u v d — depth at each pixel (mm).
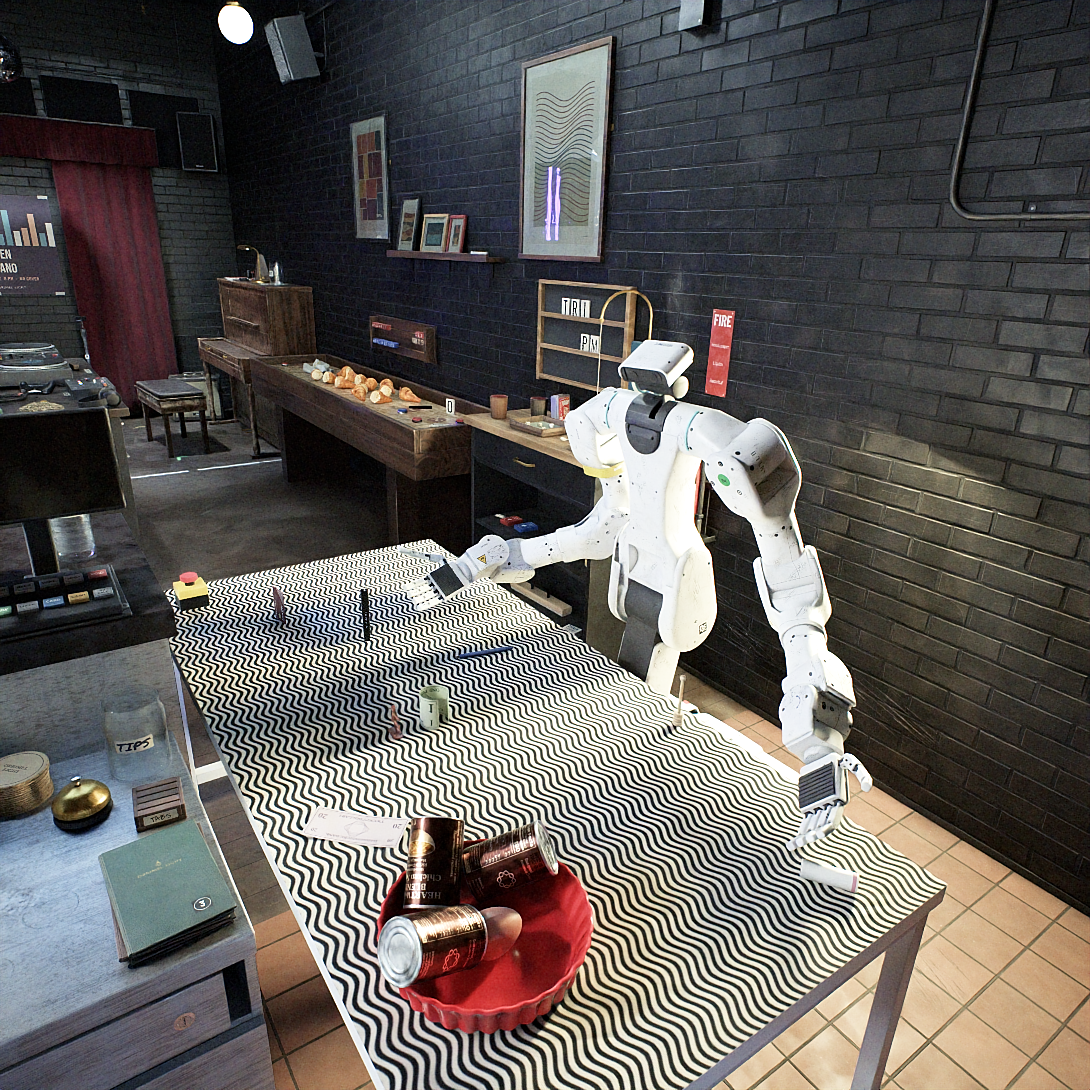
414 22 4072
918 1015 1790
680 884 1126
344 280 5497
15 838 1168
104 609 1201
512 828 1224
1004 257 1949
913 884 1139
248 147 6719
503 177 3666
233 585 2059
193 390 6149
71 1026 914
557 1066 869
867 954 1042
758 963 1003
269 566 4160
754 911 1083
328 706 1533
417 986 948
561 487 3058
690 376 2909
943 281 2081
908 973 1199
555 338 3523
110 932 1015
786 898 1107
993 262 1970
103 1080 965
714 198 2663
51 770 1320
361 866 1140
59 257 6846
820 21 2234
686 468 1633
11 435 1229
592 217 3181
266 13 5791
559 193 3328
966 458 2118
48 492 1265
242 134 6789
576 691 1612
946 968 1911
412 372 4865
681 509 1690
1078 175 1787
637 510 1722
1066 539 1950
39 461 1254
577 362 3422
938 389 2146
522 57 3387
